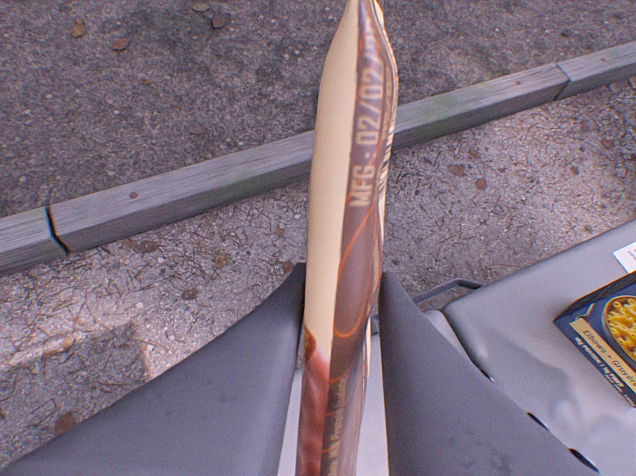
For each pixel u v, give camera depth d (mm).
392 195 1425
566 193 1510
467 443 66
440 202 1434
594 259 499
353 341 94
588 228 1448
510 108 1611
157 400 70
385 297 107
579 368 437
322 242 86
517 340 443
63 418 1025
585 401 422
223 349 83
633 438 411
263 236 1305
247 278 1239
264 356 82
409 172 1477
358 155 78
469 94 1520
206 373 76
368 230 87
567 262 493
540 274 482
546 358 438
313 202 86
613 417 418
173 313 1170
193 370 77
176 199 1208
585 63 1677
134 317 1154
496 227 1413
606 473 394
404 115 1441
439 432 68
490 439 67
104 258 1219
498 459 64
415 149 1526
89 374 1078
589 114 1706
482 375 81
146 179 1220
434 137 1548
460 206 1435
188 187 1224
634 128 1692
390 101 82
